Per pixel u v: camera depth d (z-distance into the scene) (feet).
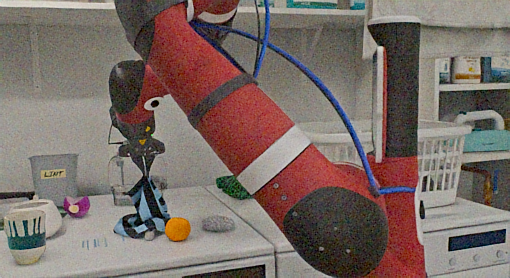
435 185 4.543
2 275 3.191
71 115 5.543
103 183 5.738
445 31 3.513
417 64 2.524
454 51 3.596
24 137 5.413
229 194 5.218
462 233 4.207
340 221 1.981
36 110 5.421
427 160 5.189
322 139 4.138
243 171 2.047
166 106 5.873
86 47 5.515
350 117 6.687
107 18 4.929
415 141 2.569
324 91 2.270
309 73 2.291
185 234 3.768
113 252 3.579
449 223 4.170
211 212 4.608
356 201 2.031
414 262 2.607
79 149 5.611
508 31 3.772
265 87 6.248
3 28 5.230
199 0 2.213
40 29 5.345
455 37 3.568
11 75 5.304
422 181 4.767
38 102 5.419
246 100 2.024
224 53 2.284
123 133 3.659
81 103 5.563
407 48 2.472
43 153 5.493
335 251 1.997
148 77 3.379
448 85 5.233
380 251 2.057
